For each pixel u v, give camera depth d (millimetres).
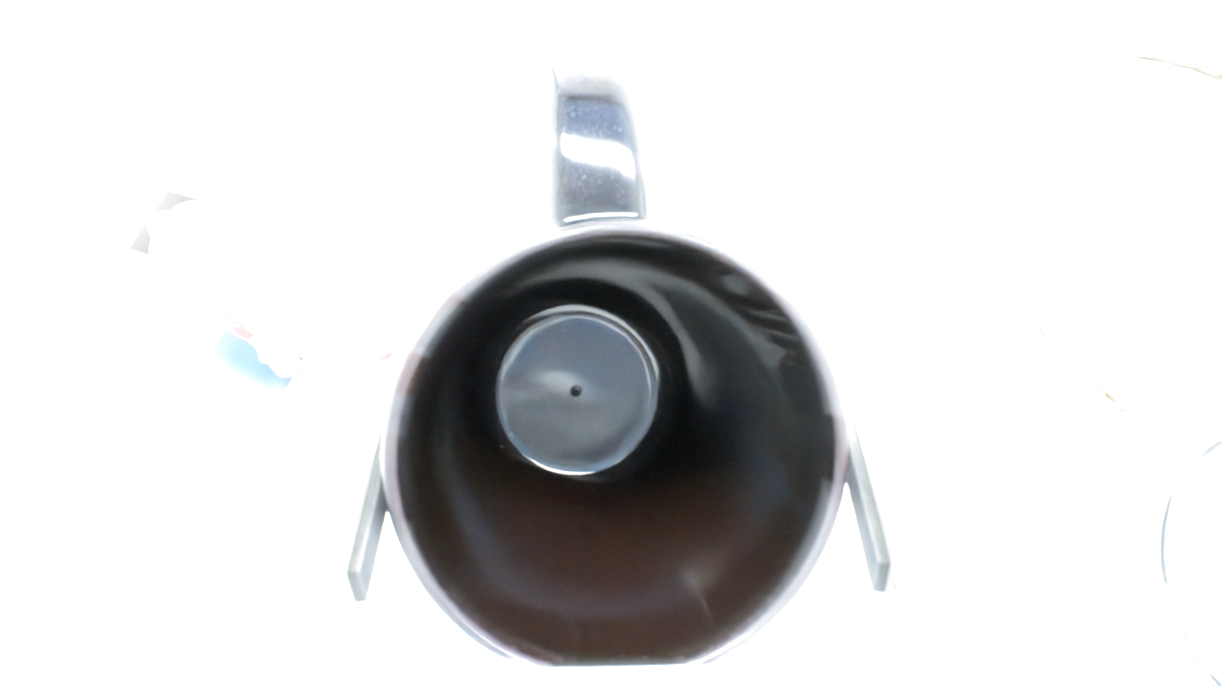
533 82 457
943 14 467
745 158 434
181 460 379
